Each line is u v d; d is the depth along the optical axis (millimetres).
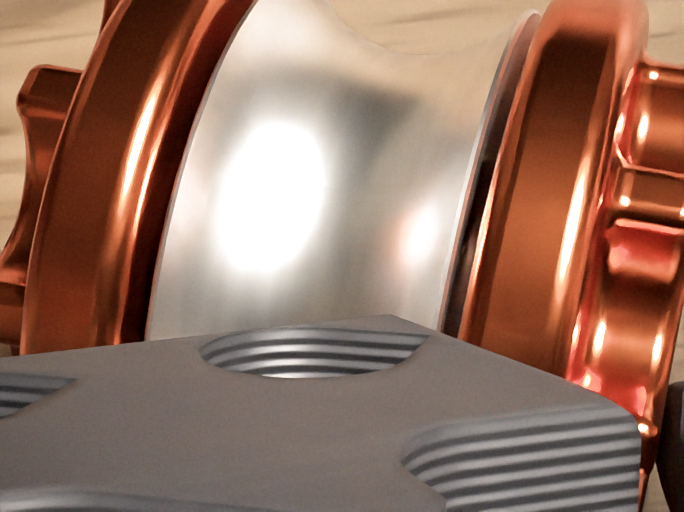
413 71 93
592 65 82
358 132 89
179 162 87
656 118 92
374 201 86
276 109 88
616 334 85
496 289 77
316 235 86
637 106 92
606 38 84
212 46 89
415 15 124
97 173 82
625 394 82
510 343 76
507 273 77
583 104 80
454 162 83
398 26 125
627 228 82
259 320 86
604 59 83
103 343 82
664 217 81
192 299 84
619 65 83
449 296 81
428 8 124
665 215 81
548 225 77
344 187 86
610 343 84
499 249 77
